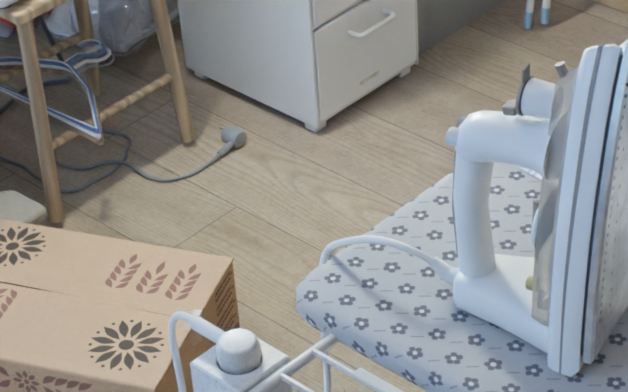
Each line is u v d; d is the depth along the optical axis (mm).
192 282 2649
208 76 3447
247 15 3259
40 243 2751
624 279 1399
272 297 2906
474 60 3481
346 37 3230
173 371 2523
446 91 3394
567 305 1361
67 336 2561
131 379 2477
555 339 1385
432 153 3223
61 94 3470
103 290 2643
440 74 3446
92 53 3366
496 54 3495
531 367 1410
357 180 3167
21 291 2651
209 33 3374
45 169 3031
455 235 1451
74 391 2518
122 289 2644
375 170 3189
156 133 3334
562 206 1327
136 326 2572
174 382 2534
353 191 3140
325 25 3175
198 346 2608
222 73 3408
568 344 1380
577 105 1294
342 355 2776
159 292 2635
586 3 3639
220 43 3364
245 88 3377
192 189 3175
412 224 1577
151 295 2630
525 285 1400
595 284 1335
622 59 1272
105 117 3097
